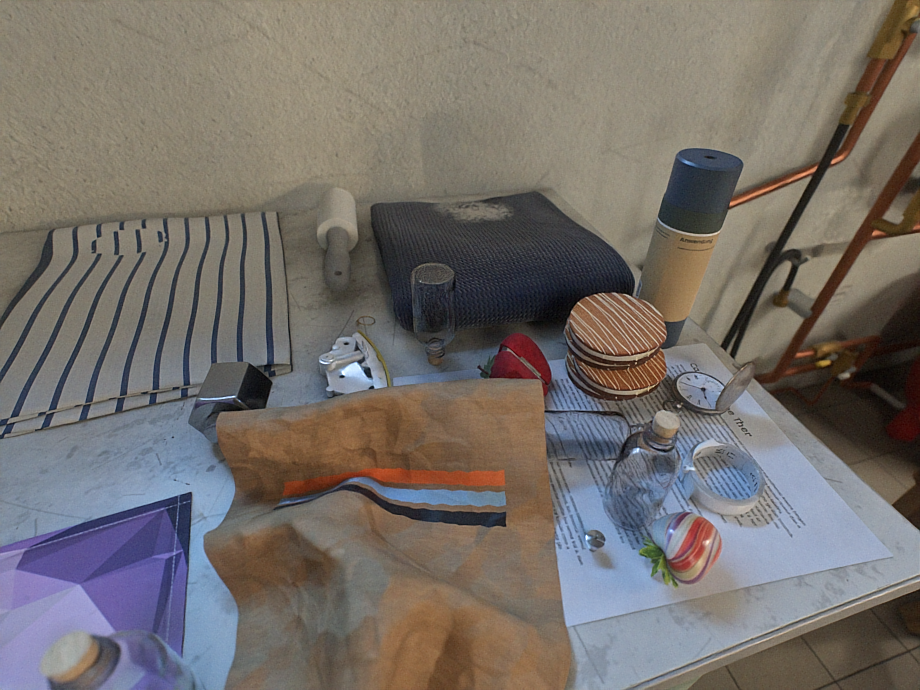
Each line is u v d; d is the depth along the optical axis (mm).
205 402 353
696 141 884
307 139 683
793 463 389
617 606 297
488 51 683
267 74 620
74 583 294
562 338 507
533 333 511
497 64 697
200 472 361
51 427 388
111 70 572
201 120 630
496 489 339
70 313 498
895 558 331
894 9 733
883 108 972
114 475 356
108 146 617
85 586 293
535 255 524
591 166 850
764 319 1311
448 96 705
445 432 345
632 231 972
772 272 1089
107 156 624
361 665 218
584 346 406
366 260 616
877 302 1436
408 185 771
